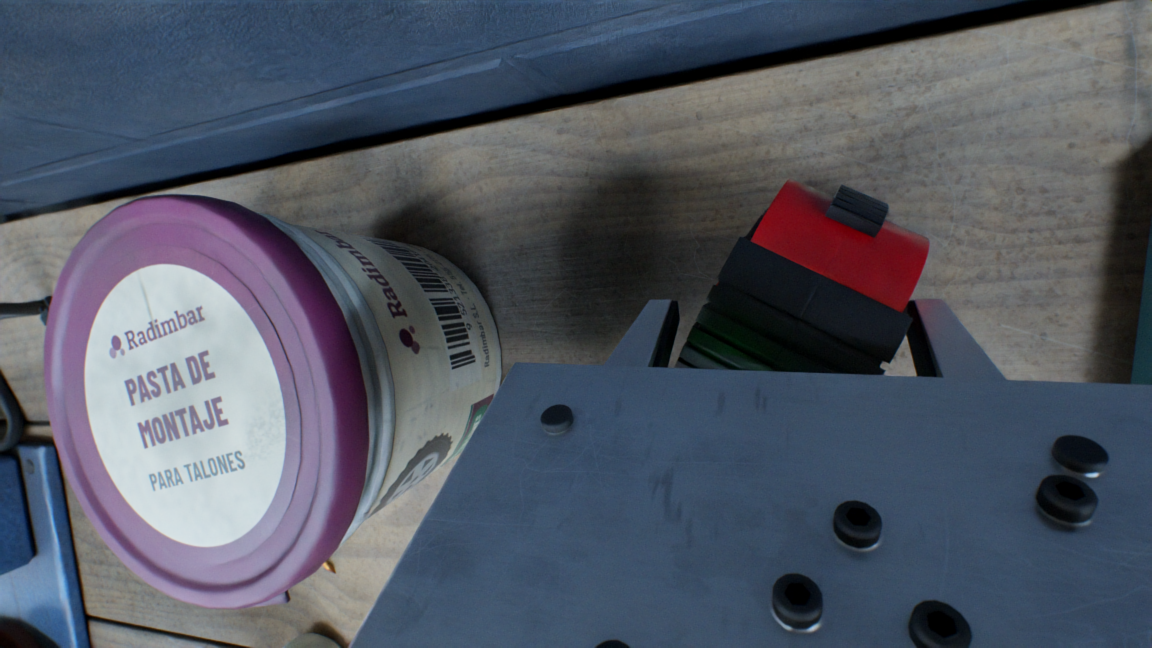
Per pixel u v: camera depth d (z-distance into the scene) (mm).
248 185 300
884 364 207
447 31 197
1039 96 183
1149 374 167
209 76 217
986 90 188
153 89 224
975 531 72
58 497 379
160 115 253
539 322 251
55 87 214
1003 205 190
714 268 224
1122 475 74
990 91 187
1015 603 64
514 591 77
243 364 162
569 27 203
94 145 288
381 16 183
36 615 393
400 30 193
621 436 97
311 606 318
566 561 79
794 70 206
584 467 92
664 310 168
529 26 199
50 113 239
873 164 201
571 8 189
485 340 244
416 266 224
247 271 158
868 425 89
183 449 174
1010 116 186
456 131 256
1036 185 186
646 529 81
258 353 159
